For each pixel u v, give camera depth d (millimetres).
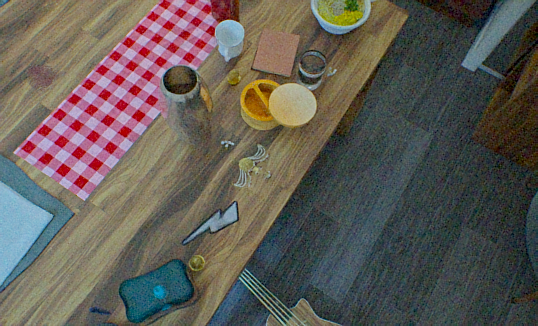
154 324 996
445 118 2103
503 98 2107
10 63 1229
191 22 1308
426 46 2254
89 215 1081
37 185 1099
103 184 1112
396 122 2083
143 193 1108
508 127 1871
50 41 1262
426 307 1776
